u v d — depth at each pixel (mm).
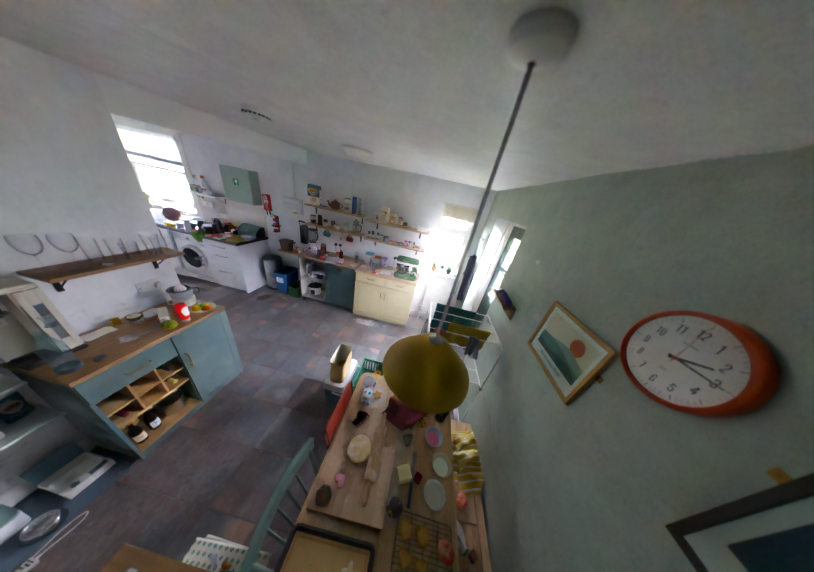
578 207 1043
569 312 914
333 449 1057
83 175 1107
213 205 3341
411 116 740
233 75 717
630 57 312
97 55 813
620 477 589
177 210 3229
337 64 506
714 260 507
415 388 549
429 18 320
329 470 979
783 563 335
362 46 419
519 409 1115
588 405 736
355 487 942
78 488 1210
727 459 418
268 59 554
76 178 1088
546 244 1244
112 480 1288
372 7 322
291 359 2367
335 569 742
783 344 387
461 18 308
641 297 650
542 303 1142
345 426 1167
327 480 945
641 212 717
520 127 637
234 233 3232
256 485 1394
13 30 741
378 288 3053
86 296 1217
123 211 1280
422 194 2797
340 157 2713
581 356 804
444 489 1012
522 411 1086
